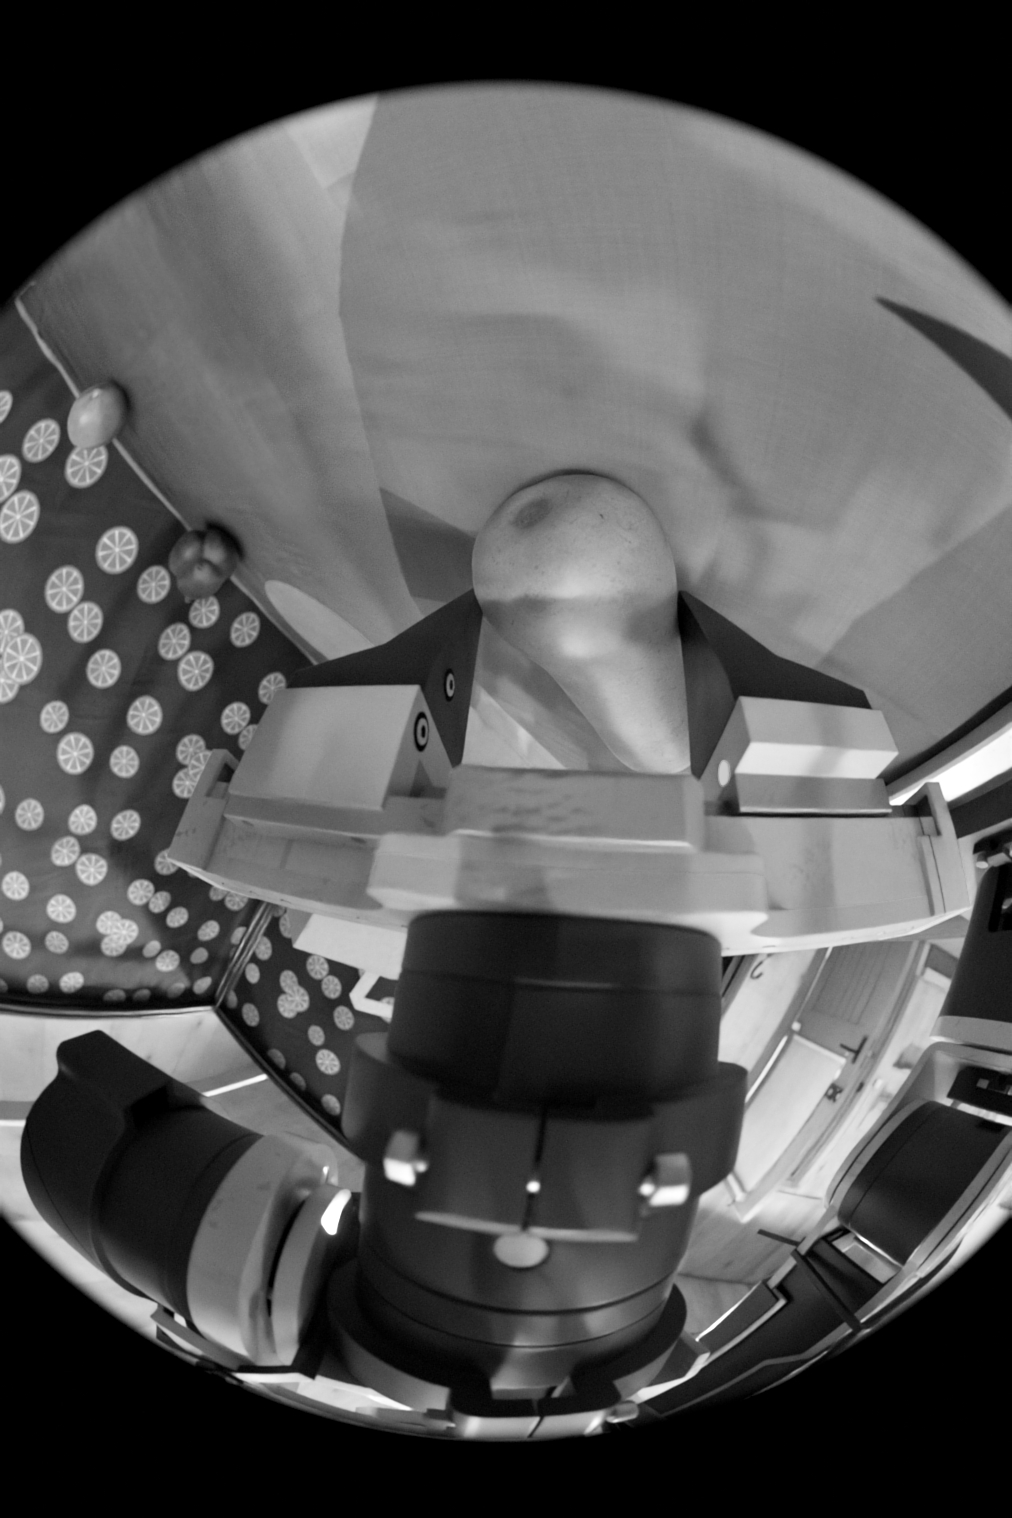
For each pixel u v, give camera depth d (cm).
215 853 7.9
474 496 14.4
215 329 8.4
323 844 7.8
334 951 35.8
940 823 5.9
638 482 10.2
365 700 8.3
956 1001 6.9
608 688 12.2
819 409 5.1
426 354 8.8
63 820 35.2
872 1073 166.5
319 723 8.1
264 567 36.4
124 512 28.9
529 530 9.3
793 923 5.9
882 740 6.3
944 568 5.6
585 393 8.2
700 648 9.9
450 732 10.6
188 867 7.9
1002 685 6.0
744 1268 111.4
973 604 5.5
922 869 5.7
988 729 7.0
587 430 9.4
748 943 6.1
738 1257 121.2
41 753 30.1
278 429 14.9
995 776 7.3
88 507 24.3
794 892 6.2
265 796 7.4
